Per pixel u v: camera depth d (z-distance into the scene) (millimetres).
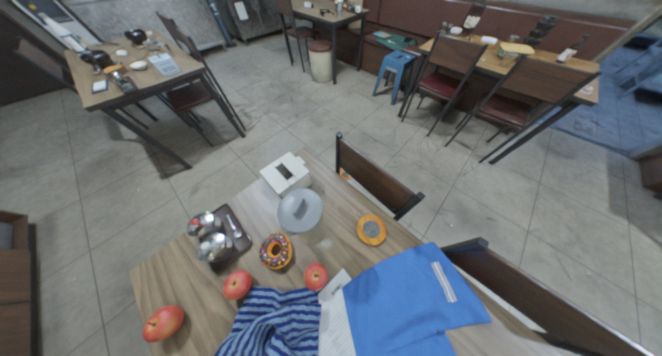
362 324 399
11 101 2096
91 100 931
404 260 477
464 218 1270
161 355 371
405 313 399
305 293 432
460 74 1811
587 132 1818
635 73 2204
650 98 2192
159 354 372
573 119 1944
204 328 397
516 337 389
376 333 386
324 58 2135
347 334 391
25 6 1749
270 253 469
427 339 383
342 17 1840
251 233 522
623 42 1285
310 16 1901
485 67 1164
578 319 329
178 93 1429
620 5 1210
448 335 390
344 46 2596
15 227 1133
